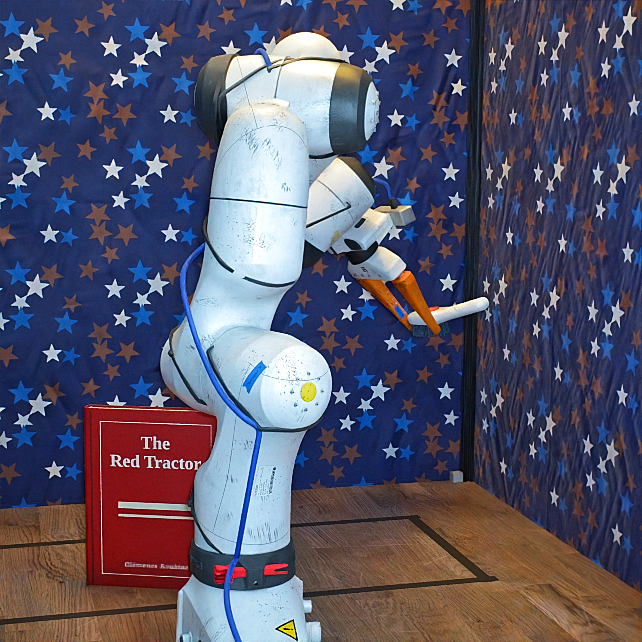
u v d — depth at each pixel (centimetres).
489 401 211.7
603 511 172.4
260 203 130.0
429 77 210.3
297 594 136.2
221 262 131.1
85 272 199.1
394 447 217.1
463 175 214.1
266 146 130.2
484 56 210.1
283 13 202.3
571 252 179.9
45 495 201.9
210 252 132.8
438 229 214.2
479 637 147.1
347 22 205.3
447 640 146.1
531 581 167.2
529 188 193.6
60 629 148.6
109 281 200.3
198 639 133.6
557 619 153.2
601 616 154.4
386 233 194.7
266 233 130.4
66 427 201.4
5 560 174.3
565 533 184.2
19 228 195.5
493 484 210.9
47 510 199.6
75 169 196.6
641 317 160.8
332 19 204.6
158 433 160.4
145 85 197.9
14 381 198.3
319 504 204.2
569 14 178.8
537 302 191.7
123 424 160.9
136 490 161.8
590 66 172.9
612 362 168.7
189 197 202.0
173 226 201.9
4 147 193.4
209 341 134.3
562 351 183.6
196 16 198.6
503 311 204.8
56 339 199.2
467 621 152.3
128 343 202.4
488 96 208.8
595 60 171.4
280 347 127.0
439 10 209.2
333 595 161.0
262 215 130.1
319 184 176.9
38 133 194.4
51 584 164.5
